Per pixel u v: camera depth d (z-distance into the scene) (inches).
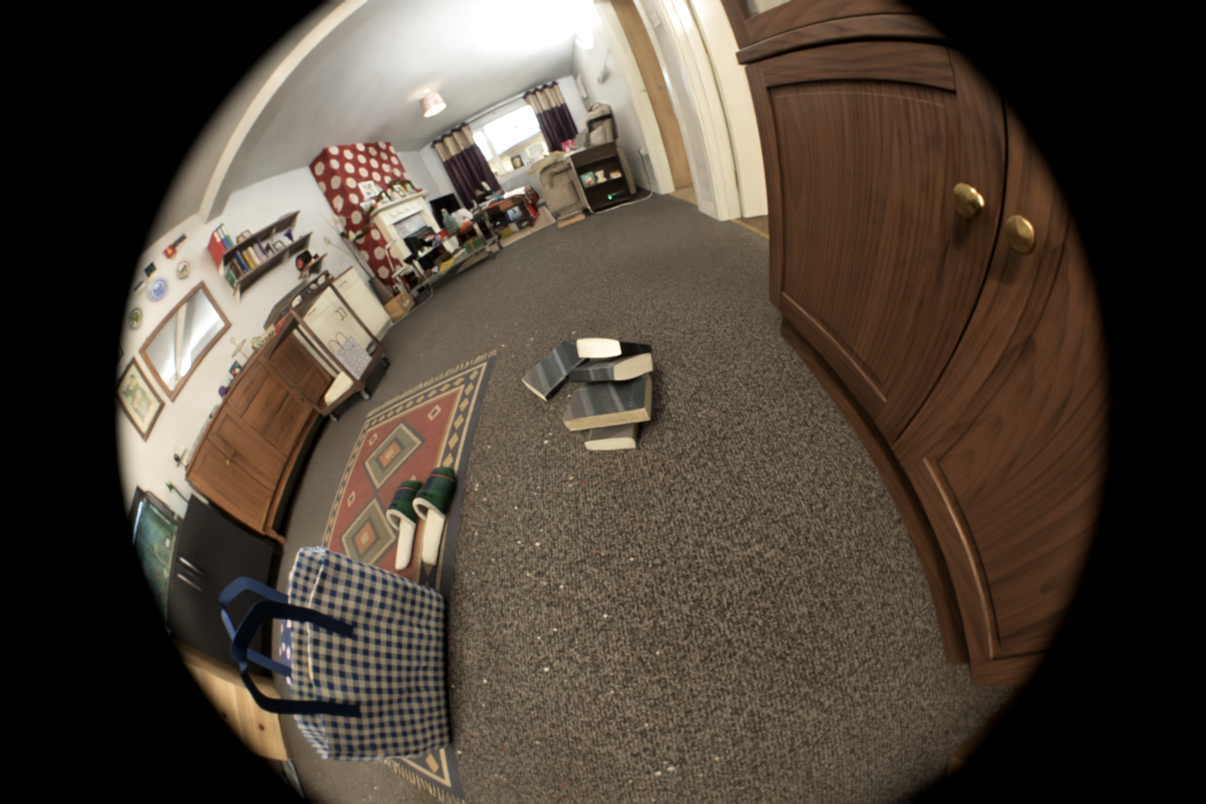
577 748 9.47
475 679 13.69
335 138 41.60
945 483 7.53
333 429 52.69
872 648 8.31
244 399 27.44
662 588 15.85
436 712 10.48
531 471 24.86
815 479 16.69
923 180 4.04
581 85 101.08
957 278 4.73
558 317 41.22
